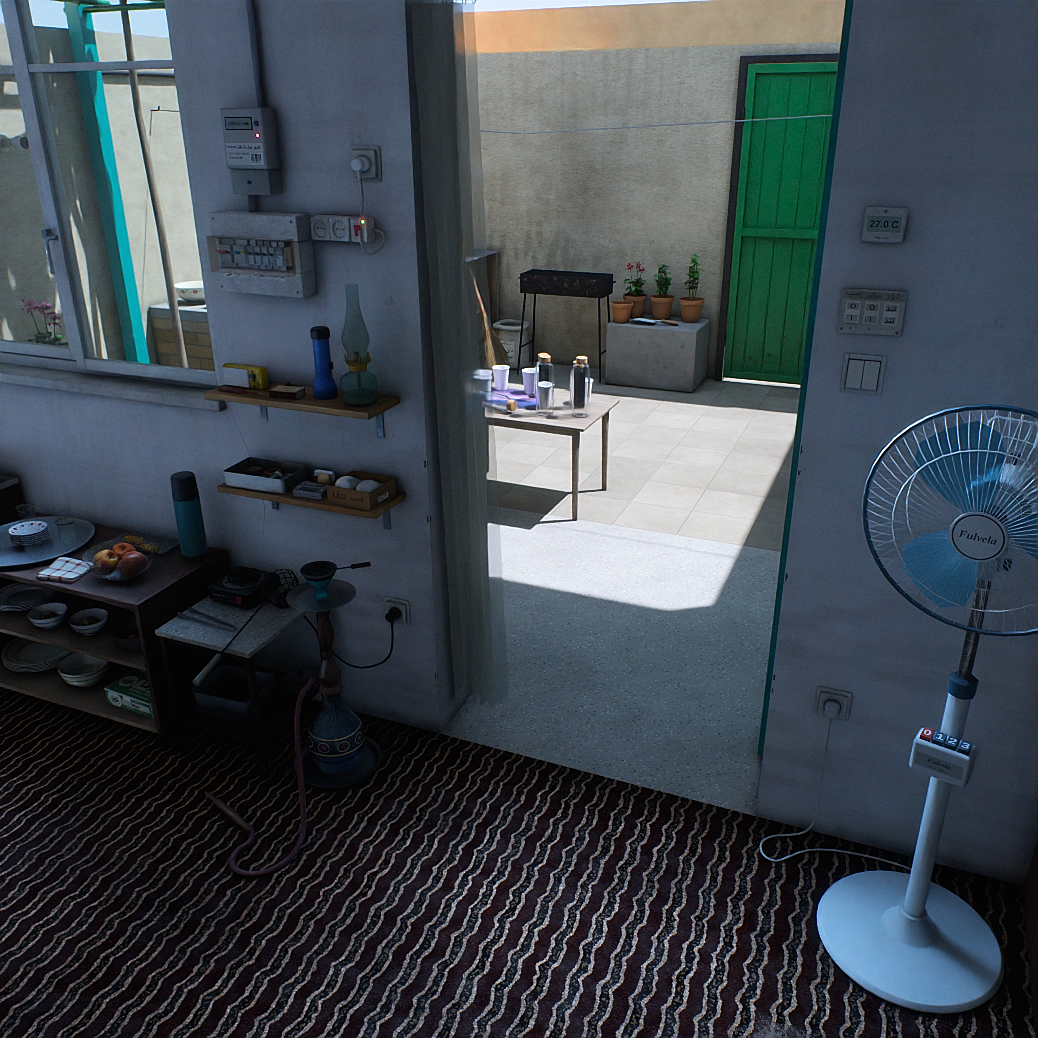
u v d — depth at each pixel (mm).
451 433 2491
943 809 1962
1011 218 1776
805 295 6140
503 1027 1936
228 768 2707
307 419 2607
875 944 2082
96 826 2490
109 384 2846
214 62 2310
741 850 2396
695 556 3978
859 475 2067
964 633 2106
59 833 2467
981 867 2306
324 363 2406
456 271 2319
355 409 2354
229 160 2329
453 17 2034
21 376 2947
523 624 3458
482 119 6563
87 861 2373
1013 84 1698
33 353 3039
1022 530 1596
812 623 2241
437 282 2343
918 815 2321
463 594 2719
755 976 2047
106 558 2669
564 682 3105
